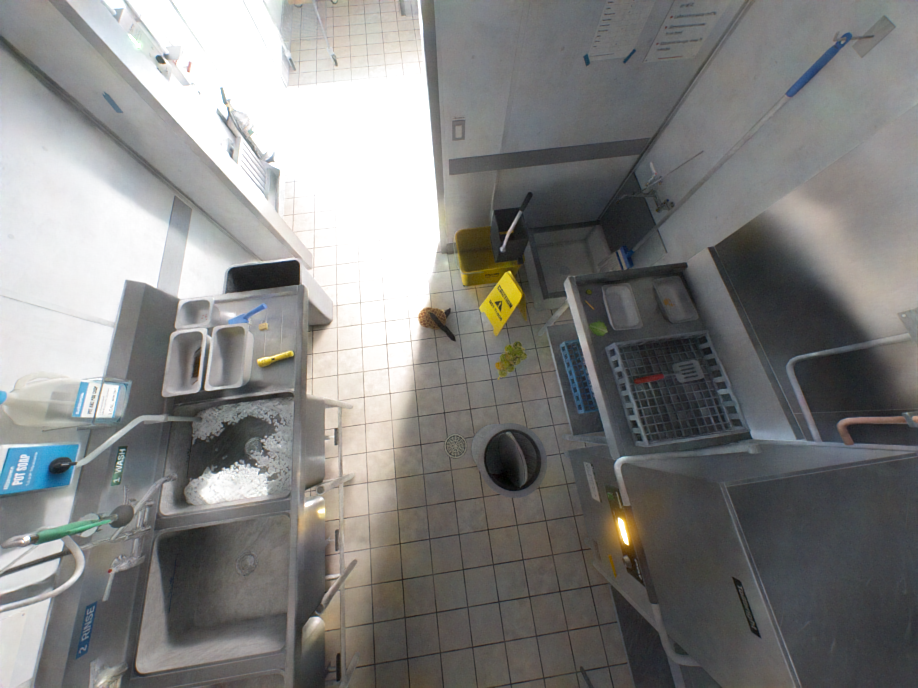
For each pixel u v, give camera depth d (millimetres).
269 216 2114
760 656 812
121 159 1455
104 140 1388
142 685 1146
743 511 848
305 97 3429
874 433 1057
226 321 1611
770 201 1287
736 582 857
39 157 1144
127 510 983
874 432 1057
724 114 1431
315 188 3020
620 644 1887
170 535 1365
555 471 2199
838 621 769
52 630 998
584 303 1682
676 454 1259
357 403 2355
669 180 1803
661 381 1544
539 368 2439
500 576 2000
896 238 949
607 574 1691
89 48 1129
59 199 1189
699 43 1394
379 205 2952
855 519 841
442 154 1775
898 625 767
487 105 1539
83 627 1053
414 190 3009
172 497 1399
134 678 1155
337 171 3088
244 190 1862
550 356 2470
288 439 1528
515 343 2443
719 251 1542
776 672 773
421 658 1868
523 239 2075
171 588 1339
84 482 1135
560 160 1932
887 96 932
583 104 1604
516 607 1947
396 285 2677
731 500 857
